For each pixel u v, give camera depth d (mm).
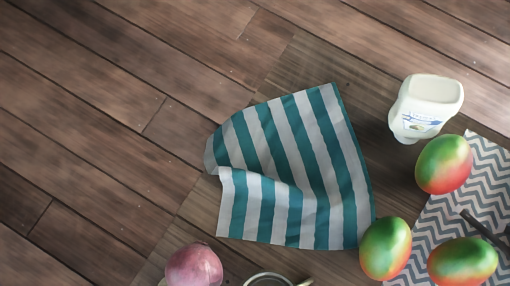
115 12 1691
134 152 1573
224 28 1662
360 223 751
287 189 740
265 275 677
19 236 1524
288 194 741
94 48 1662
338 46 1632
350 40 1635
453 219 747
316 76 810
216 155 783
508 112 1559
